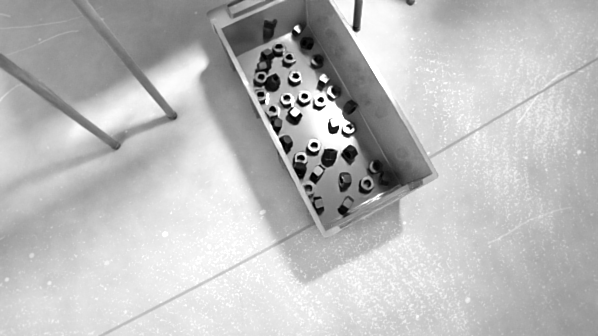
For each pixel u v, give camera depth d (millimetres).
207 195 709
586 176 719
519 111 745
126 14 785
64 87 752
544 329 661
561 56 771
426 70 760
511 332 660
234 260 686
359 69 635
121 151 725
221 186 713
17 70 461
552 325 662
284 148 710
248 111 741
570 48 775
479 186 714
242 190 711
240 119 738
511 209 705
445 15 787
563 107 748
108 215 701
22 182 712
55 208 702
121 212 702
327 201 706
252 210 704
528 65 766
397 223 700
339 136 730
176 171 718
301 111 739
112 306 667
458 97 750
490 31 781
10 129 734
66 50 769
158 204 705
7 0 795
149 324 662
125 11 787
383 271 683
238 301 672
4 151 724
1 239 689
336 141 728
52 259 683
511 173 719
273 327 663
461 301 672
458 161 724
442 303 671
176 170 718
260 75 744
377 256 689
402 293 675
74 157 722
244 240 694
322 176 715
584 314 666
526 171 720
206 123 736
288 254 689
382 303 672
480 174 719
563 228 698
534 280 679
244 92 749
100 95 748
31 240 690
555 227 698
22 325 658
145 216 701
